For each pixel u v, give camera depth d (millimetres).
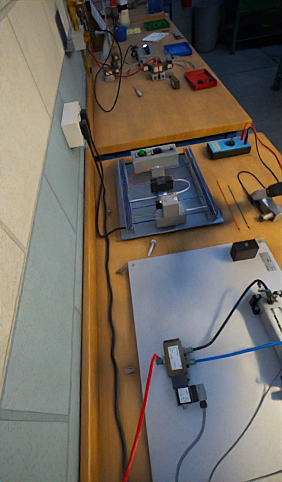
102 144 1109
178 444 456
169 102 1280
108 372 552
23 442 278
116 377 537
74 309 526
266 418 465
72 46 945
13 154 376
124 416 500
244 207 799
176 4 3850
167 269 678
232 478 422
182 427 470
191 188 853
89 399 464
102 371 554
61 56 850
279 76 2926
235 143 954
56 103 676
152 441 463
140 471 448
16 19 488
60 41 878
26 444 283
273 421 461
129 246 754
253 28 3894
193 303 613
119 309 637
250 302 589
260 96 3004
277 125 2601
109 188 925
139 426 418
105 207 857
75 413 435
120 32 1920
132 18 2376
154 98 1325
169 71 1520
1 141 347
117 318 623
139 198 851
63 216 563
